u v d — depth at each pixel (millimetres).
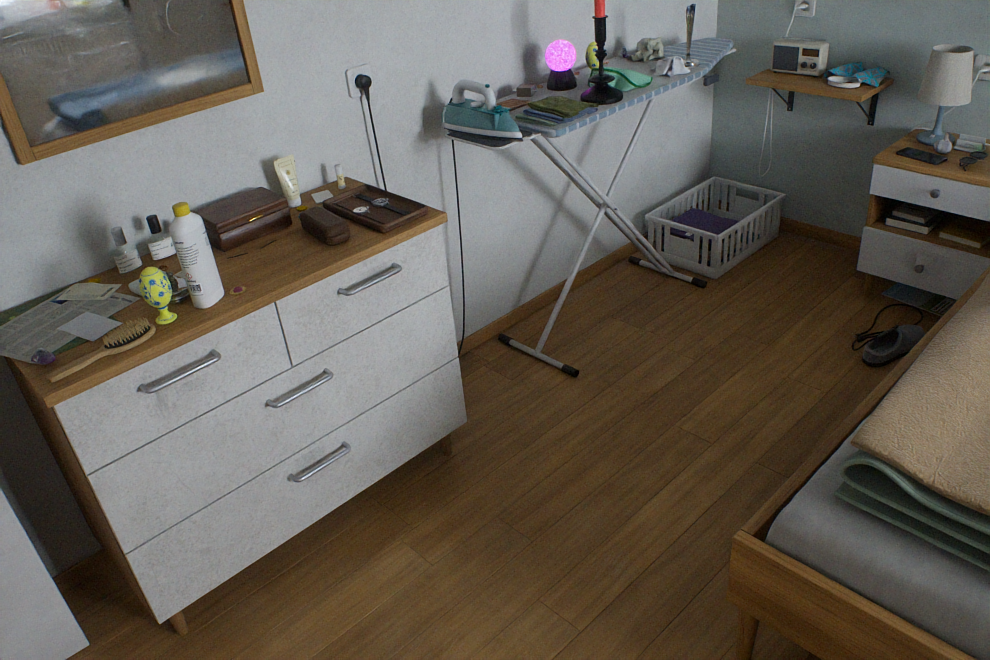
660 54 2760
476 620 1912
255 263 1855
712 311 2997
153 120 1842
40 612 1812
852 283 3079
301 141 2159
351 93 2205
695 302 3062
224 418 1765
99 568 2142
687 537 2073
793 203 3439
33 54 1633
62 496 2013
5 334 1664
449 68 2429
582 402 2597
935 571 1327
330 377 1892
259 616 1976
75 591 2093
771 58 3064
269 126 2078
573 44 2774
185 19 1825
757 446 2344
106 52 1731
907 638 1330
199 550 1836
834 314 2905
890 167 2665
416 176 2481
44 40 1638
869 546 1392
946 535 1347
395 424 2155
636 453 2366
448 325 2171
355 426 2054
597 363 2776
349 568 2085
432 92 2414
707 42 2942
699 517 2129
